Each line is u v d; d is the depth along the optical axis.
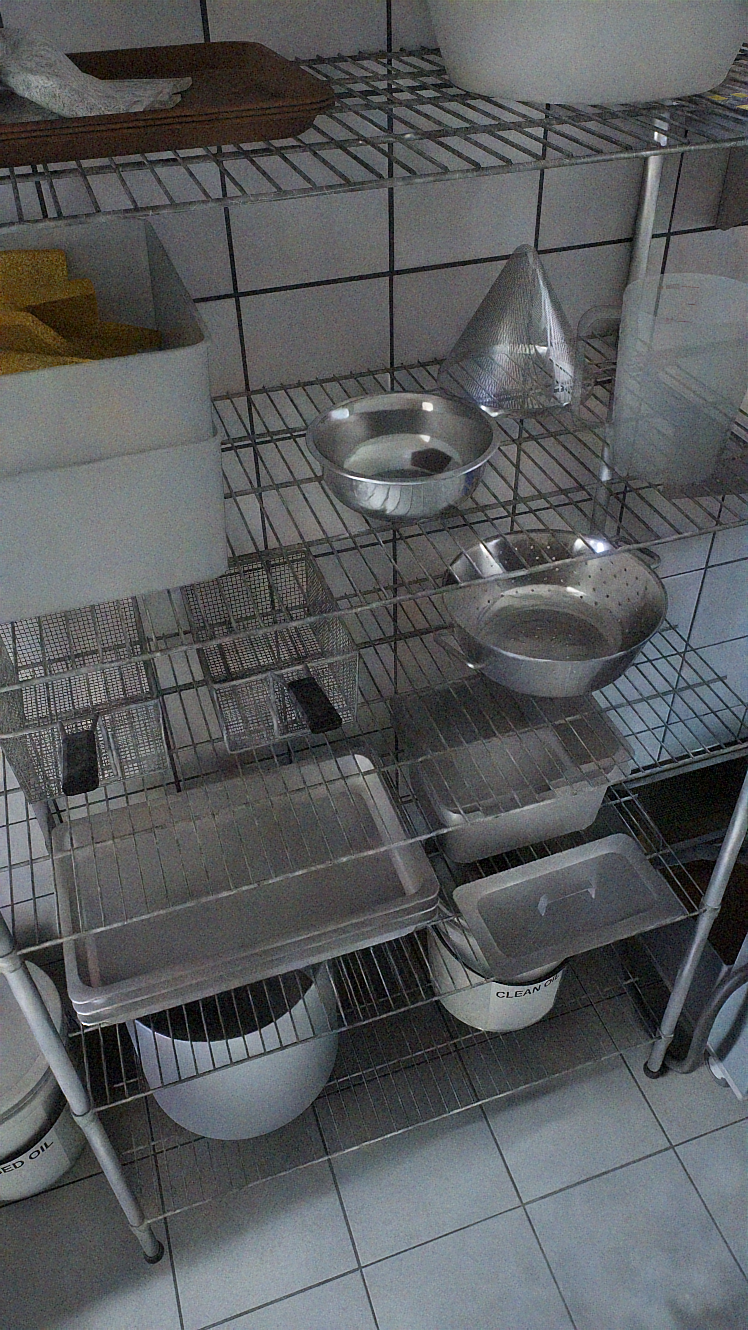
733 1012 1.656
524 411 1.144
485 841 1.524
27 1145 1.602
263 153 0.730
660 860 1.718
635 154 0.700
